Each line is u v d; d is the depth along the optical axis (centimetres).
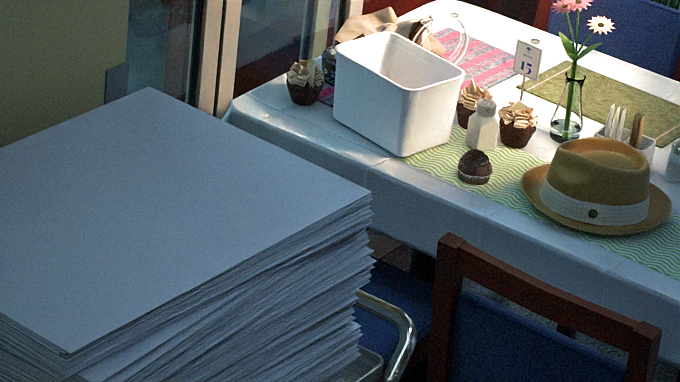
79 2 280.0
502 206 372.7
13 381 235.6
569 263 358.8
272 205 257.2
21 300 231.1
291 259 253.7
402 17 442.3
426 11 447.8
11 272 236.1
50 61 279.4
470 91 396.6
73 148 264.7
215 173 263.0
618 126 391.0
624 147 376.0
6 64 271.6
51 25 276.6
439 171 381.9
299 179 264.2
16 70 273.9
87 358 227.4
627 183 367.0
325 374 272.1
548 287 323.8
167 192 257.2
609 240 365.6
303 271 258.8
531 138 398.9
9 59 271.8
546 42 440.7
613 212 368.5
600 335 319.9
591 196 367.5
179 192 257.5
